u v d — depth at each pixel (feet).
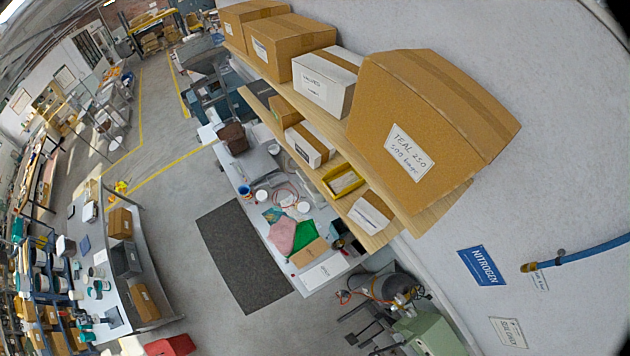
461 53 0.922
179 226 7.135
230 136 4.525
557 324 0.576
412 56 0.948
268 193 4.497
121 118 8.791
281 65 1.779
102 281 3.146
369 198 2.121
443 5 0.746
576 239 0.533
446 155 0.808
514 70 0.650
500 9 0.441
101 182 4.843
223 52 3.891
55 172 8.913
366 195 2.137
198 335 5.269
